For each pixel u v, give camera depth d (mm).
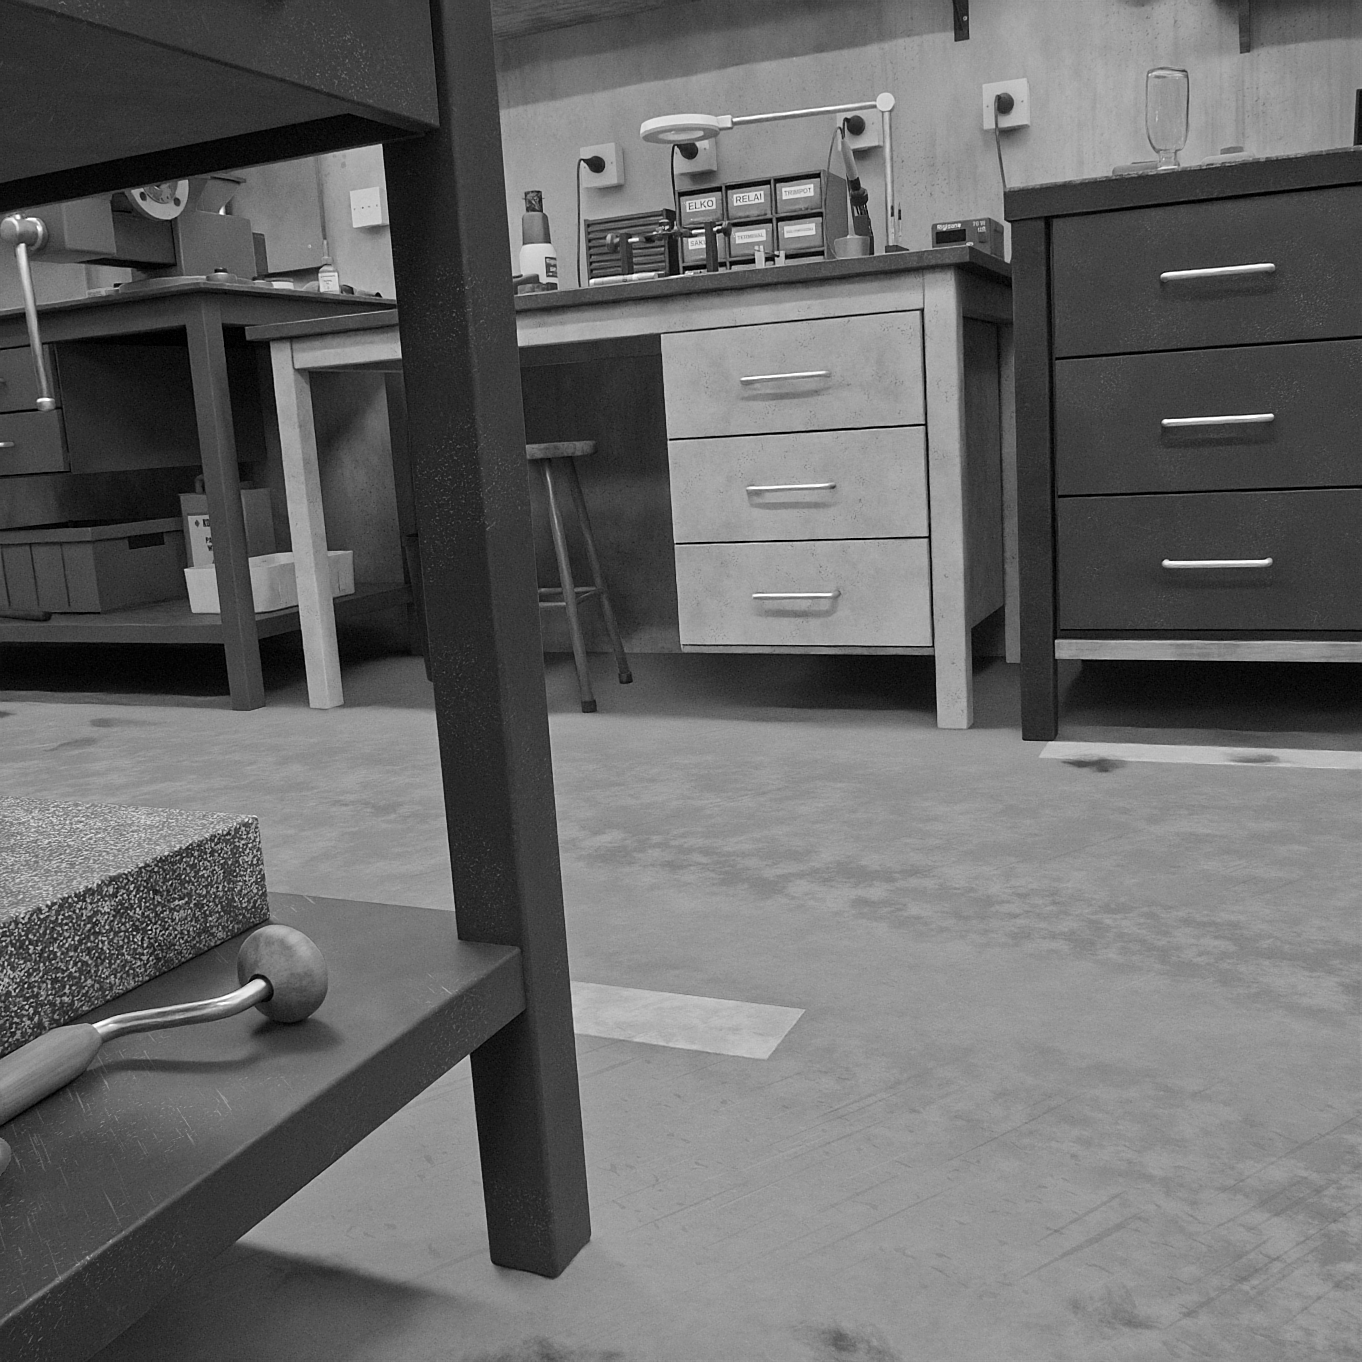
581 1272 847
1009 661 2774
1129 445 1981
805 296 2198
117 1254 524
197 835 825
